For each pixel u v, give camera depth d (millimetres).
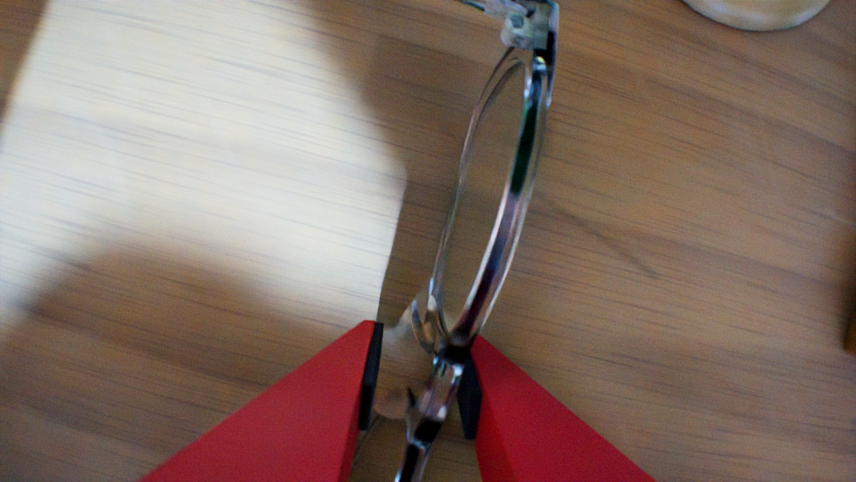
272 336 118
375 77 117
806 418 132
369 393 81
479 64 119
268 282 118
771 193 128
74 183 112
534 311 123
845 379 133
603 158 123
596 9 121
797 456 133
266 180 116
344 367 83
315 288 119
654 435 128
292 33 115
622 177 124
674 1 123
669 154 125
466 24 119
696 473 130
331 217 118
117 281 114
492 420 72
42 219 112
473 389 83
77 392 115
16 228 111
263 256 117
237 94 115
